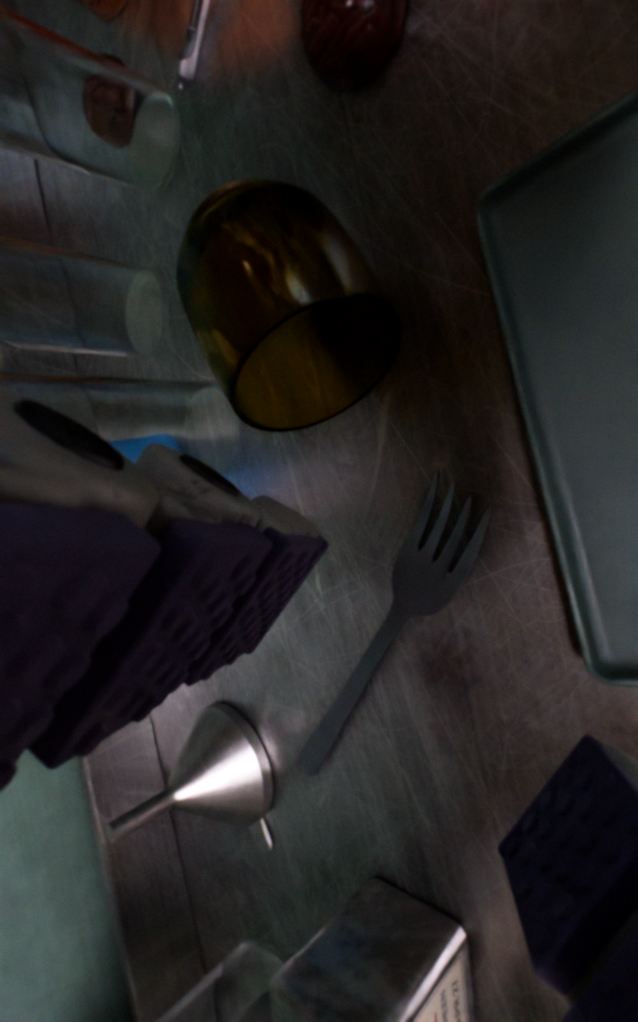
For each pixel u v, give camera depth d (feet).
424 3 0.705
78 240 1.410
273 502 0.258
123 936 1.365
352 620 0.943
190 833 1.448
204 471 0.193
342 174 0.828
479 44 0.666
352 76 0.768
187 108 1.048
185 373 1.174
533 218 0.639
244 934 1.333
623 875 0.185
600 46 0.582
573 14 0.594
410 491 0.825
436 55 0.704
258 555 0.177
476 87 0.675
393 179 0.771
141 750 1.469
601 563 0.642
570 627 0.690
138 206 1.206
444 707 0.838
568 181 0.609
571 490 0.653
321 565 0.975
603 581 0.643
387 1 0.702
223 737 1.163
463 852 0.852
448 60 0.694
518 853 0.246
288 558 0.213
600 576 0.644
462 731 0.822
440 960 0.812
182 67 0.991
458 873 0.864
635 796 0.202
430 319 0.762
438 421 0.776
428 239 0.747
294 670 1.066
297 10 0.842
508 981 0.829
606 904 0.186
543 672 0.722
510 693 0.759
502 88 0.655
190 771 1.137
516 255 0.658
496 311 0.654
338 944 0.849
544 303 0.644
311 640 1.021
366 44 0.727
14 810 1.286
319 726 1.010
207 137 1.021
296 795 1.117
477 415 0.735
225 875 1.356
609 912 0.185
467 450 0.752
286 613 1.059
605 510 0.631
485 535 0.751
